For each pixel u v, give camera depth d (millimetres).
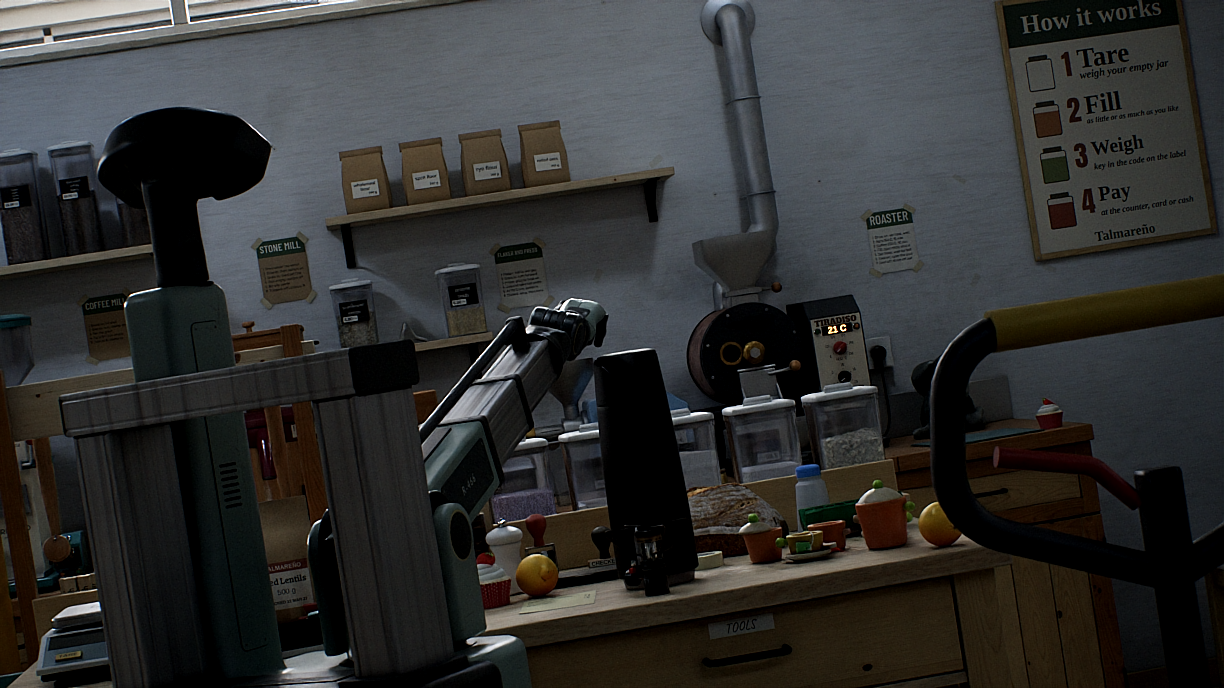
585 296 6227
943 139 6345
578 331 3254
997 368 6355
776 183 6290
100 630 3196
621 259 6239
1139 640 6394
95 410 2523
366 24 6166
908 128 6334
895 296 6325
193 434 2614
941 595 3134
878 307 6319
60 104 6071
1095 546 1756
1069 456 1760
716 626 3098
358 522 2348
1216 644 5835
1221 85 6438
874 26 6326
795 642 3110
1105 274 6394
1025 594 5671
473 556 2678
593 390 6226
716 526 3483
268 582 2688
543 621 3040
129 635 2532
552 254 6217
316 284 6144
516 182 6208
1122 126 6394
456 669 2400
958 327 6344
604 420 3232
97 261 5918
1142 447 6401
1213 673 6405
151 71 6100
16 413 3667
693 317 6259
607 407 3226
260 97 6132
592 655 3079
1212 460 6424
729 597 3068
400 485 2379
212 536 2617
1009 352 6360
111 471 2524
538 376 3115
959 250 6347
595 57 6236
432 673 2364
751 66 6181
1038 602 5675
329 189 6151
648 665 3087
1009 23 6360
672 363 6252
